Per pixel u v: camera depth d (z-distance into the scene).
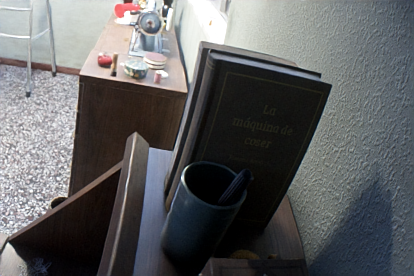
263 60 0.291
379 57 0.216
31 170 2.045
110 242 0.329
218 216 0.268
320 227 0.283
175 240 0.308
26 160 2.129
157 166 0.462
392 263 0.135
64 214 0.595
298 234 0.332
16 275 0.611
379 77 0.215
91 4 2.907
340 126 0.289
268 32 0.585
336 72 0.312
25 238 0.664
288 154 0.291
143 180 0.425
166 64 1.506
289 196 0.392
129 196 0.384
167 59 1.617
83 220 0.586
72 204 0.577
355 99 0.261
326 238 0.262
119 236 0.328
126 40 1.843
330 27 0.331
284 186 0.307
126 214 0.359
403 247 0.128
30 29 2.618
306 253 0.296
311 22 0.391
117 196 0.395
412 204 0.133
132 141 0.481
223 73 0.288
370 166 0.213
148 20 1.544
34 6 3.097
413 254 0.111
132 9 2.245
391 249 0.143
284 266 0.216
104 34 1.931
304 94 0.261
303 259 0.216
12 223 1.671
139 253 0.331
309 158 0.356
